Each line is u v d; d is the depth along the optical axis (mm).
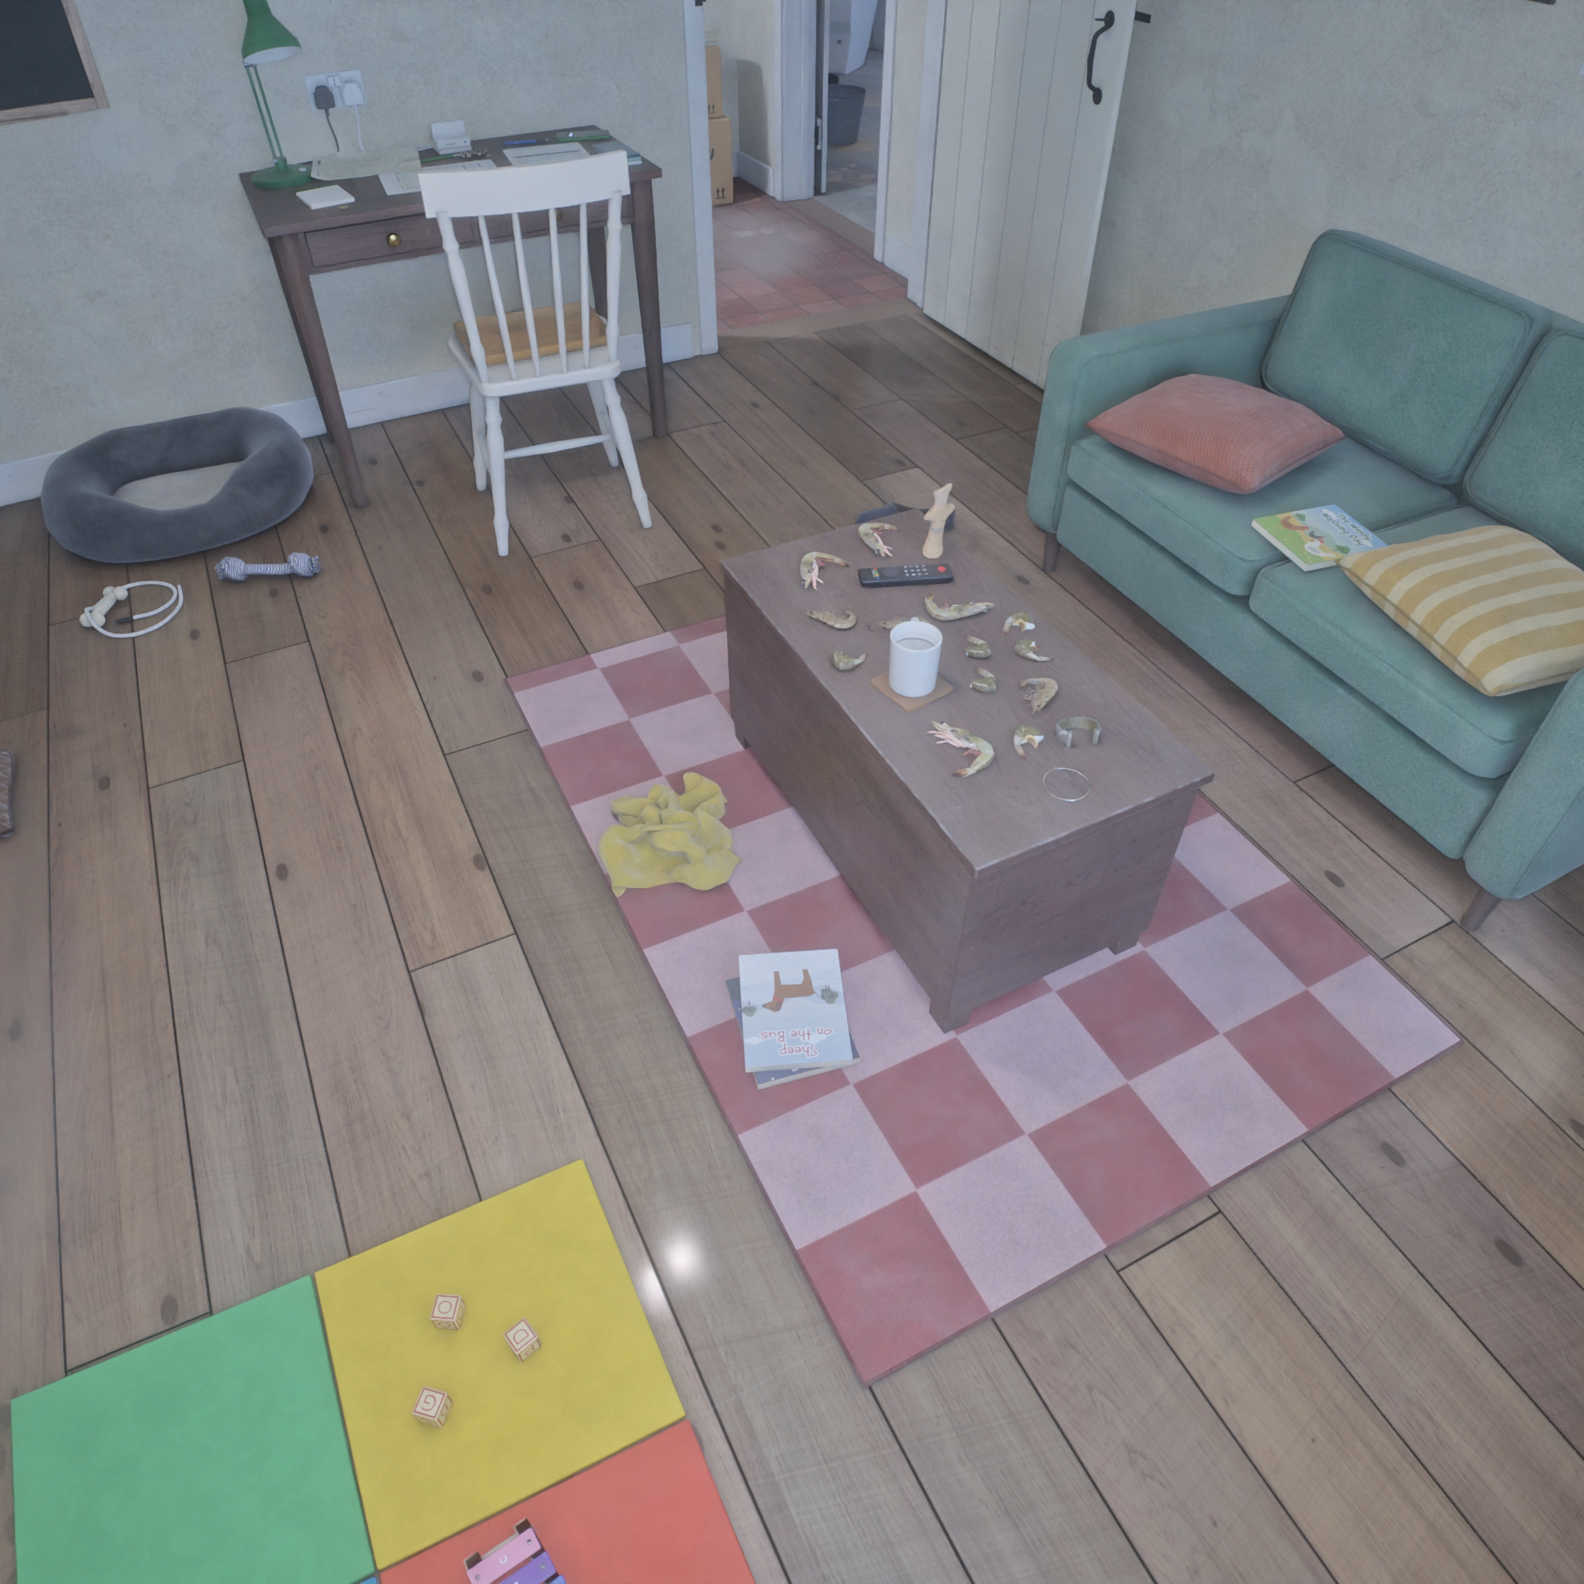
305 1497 1307
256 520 2864
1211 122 2823
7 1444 1346
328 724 2366
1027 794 1599
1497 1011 1843
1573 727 1602
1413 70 2304
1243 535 2138
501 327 2465
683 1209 1595
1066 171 3138
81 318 2867
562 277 3399
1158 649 2575
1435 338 2176
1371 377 2323
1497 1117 1698
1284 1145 1661
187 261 2902
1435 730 1814
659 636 2588
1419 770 1904
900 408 3481
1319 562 2030
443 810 2180
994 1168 1636
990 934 1648
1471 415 2169
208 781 2236
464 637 2595
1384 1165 1642
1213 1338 1462
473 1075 1751
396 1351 1435
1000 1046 1789
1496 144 2202
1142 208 3137
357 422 3375
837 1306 1489
